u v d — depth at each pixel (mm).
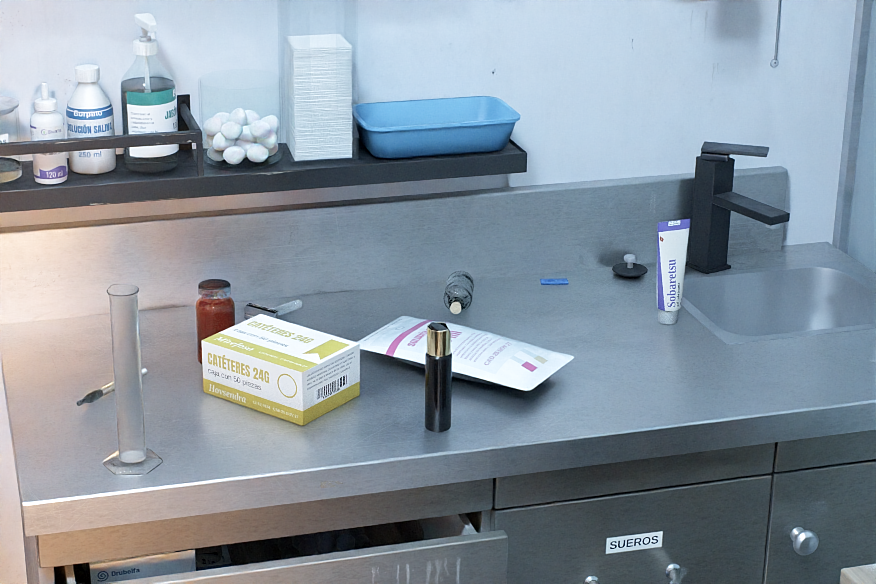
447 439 2013
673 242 2316
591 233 2533
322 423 2049
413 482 1982
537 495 2070
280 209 2386
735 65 2530
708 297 2534
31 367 2192
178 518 1944
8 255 2296
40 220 2316
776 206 2606
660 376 2189
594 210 2521
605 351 2263
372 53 2365
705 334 2321
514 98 2449
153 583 1898
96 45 2255
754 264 2579
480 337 2181
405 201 2432
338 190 2422
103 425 2037
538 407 2098
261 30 2310
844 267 2568
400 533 2396
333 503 1994
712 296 2535
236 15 2293
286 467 1941
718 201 2491
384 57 2372
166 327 2322
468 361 2138
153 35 2150
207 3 2276
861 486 2205
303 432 2026
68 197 2170
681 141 2549
